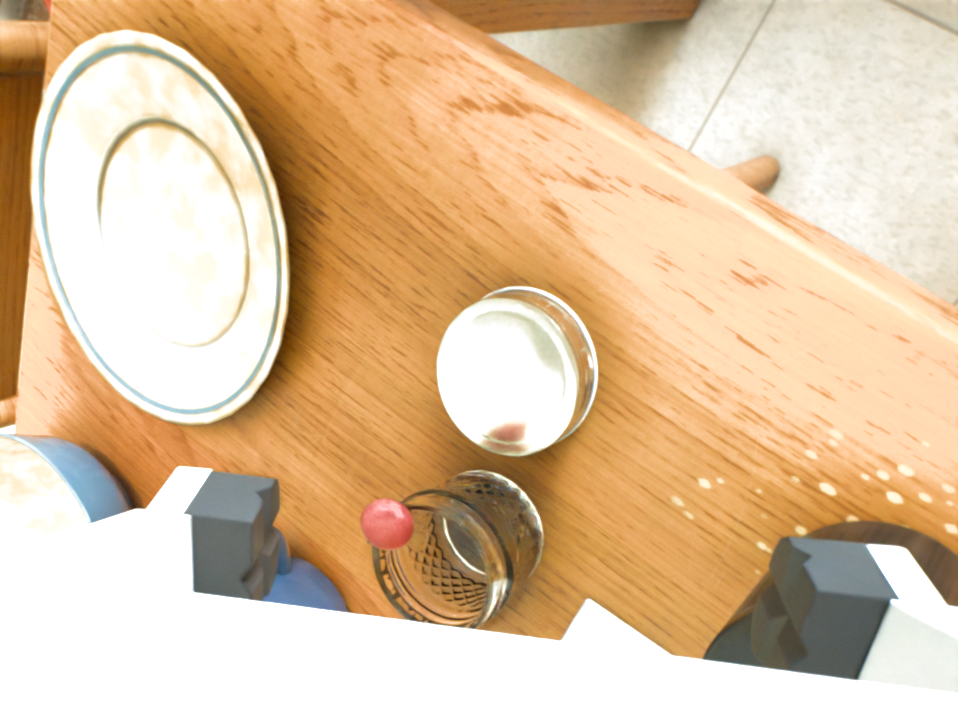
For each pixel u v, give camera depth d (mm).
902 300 325
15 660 81
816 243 339
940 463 336
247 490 131
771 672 84
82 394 644
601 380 403
